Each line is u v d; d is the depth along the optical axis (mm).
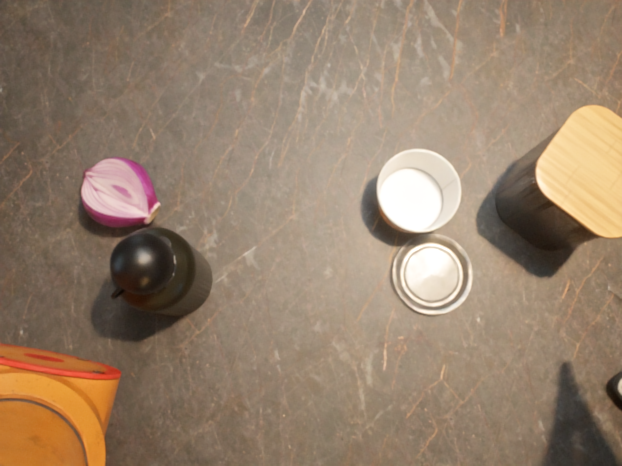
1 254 657
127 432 634
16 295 651
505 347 663
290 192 680
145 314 653
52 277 655
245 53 703
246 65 701
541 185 559
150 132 684
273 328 656
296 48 707
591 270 680
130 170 617
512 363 660
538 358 662
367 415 646
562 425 652
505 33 720
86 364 499
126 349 646
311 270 667
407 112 700
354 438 642
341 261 670
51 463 278
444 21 719
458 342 662
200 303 638
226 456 634
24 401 371
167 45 701
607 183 561
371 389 650
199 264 567
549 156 563
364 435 643
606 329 670
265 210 676
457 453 644
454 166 692
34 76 689
